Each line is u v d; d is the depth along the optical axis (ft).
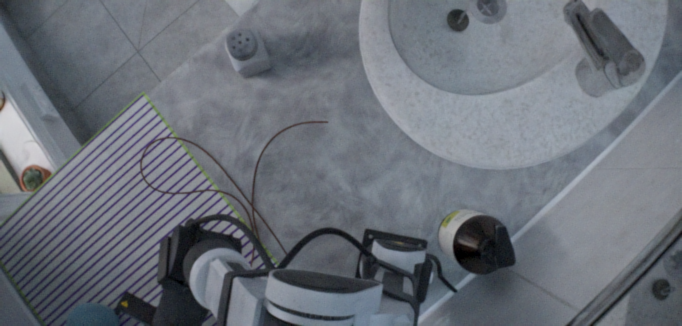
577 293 1.540
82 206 2.416
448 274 2.398
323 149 2.430
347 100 2.442
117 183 2.421
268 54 2.454
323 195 2.419
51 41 5.025
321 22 2.462
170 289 1.755
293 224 2.412
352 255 2.404
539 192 2.416
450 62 2.800
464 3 2.857
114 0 5.044
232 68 2.451
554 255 1.918
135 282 2.396
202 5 5.036
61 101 4.855
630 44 2.028
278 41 2.457
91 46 5.020
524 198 2.415
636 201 1.745
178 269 1.713
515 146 2.376
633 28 2.406
